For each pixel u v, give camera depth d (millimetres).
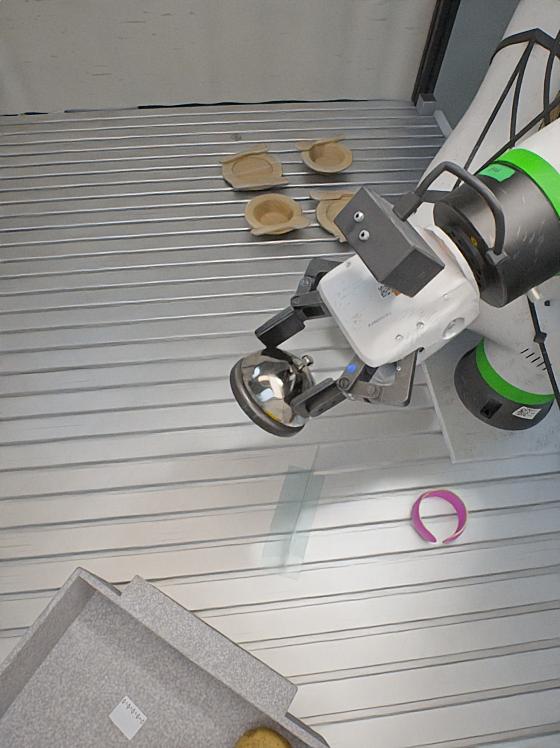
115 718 506
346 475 680
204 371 763
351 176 1033
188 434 706
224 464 683
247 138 1096
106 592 500
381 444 706
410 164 1062
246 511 661
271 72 1124
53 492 655
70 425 708
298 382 394
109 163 1036
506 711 535
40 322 806
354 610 588
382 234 298
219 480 679
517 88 522
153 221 948
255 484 669
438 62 1097
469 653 576
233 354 785
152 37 1029
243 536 632
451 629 579
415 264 296
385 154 1079
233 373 407
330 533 649
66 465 681
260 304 838
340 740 518
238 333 808
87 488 659
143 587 504
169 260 887
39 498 662
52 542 620
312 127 1127
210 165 1041
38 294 850
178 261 887
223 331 805
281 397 386
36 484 660
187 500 655
